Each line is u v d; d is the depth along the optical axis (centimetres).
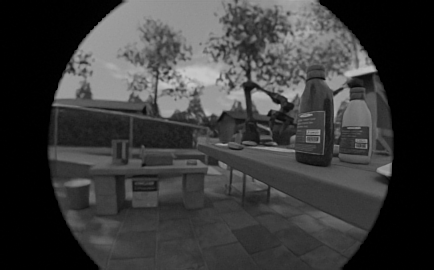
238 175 309.3
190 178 153.9
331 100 24.5
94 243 88.3
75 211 122.5
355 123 29.4
